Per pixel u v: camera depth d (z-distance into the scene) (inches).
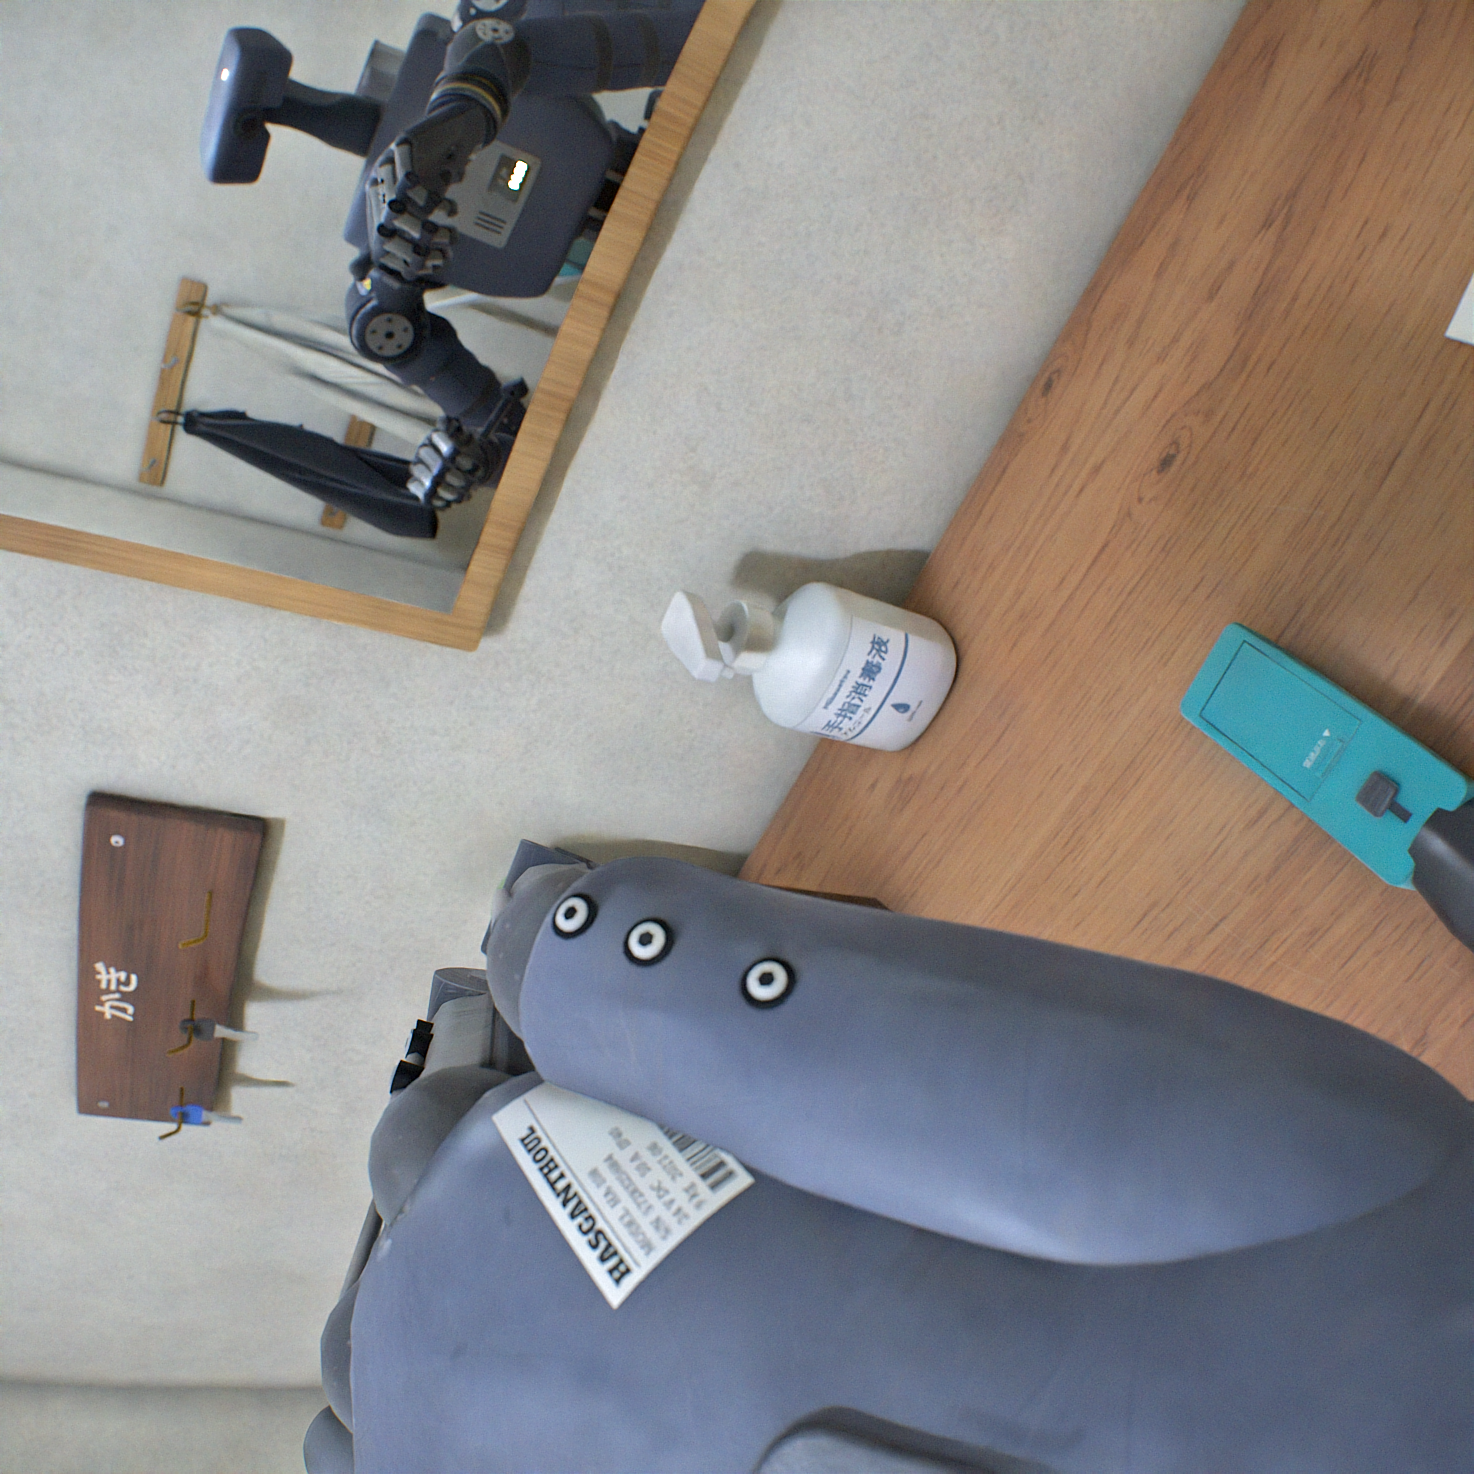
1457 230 11.14
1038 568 18.05
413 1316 2.40
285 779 19.93
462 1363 2.24
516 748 21.30
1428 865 9.86
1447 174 11.25
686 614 17.40
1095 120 15.93
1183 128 15.91
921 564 21.43
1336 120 12.97
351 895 22.49
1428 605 11.34
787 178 15.36
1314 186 13.35
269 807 20.24
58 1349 33.30
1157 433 15.91
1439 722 11.03
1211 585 14.58
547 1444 2.03
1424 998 10.59
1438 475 11.35
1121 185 16.91
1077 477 17.48
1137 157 16.59
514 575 18.69
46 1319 31.47
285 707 18.88
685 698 21.83
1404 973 10.89
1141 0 14.56
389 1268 2.55
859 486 19.71
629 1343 2.02
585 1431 1.99
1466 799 9.73
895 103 14.94
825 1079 2.14
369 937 23.52
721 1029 2.30
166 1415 36.93
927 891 19.26
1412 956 10.84
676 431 17.82
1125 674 15.87
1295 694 11.86
